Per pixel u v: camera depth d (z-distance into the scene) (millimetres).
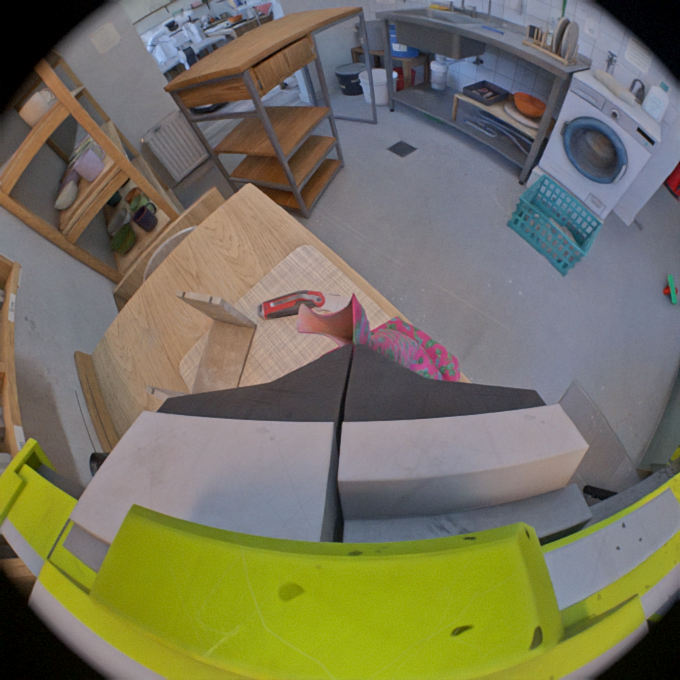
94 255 825
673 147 525
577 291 1234
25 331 321
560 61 626
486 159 1529
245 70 641
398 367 72
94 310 652
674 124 402
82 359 469
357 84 1766
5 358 151
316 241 485
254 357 443
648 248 1213
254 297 470
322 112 1165
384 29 1038
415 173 1548
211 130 2053
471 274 1336
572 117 804
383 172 1577
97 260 764
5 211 300
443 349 392
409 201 1494
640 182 954
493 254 1349
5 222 301
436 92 1598
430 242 1409
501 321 1257
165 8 1308
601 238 1286
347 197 1553
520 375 1181
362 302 442
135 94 933
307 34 721
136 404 455
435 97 1575
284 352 438
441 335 1281
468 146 1577
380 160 1610
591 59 571
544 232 1323
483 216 1415
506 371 1196
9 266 199
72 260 642
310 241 487
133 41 583
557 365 1162
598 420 1050
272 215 517
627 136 605
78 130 800
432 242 1408
